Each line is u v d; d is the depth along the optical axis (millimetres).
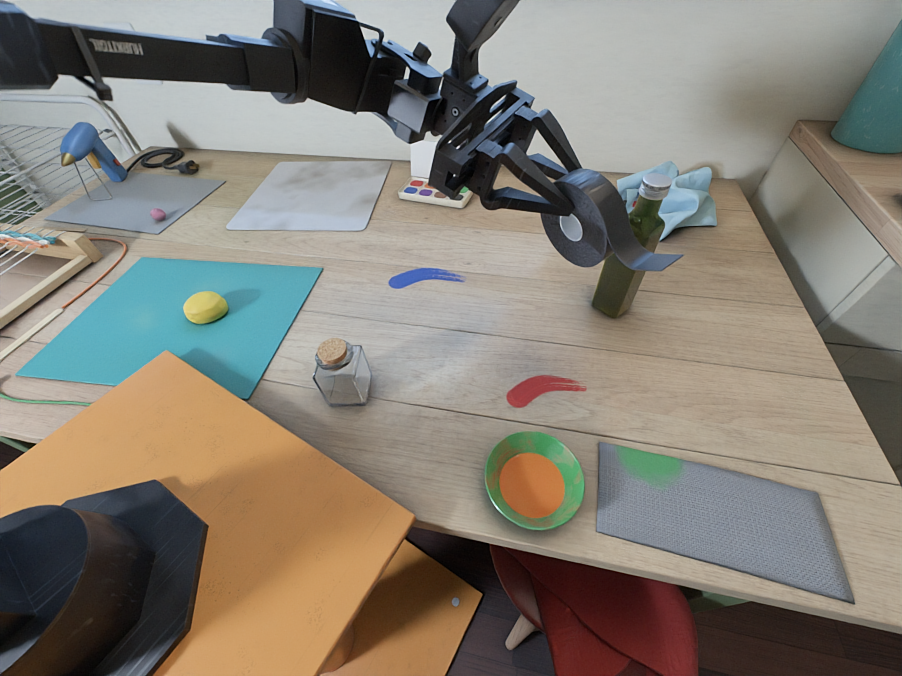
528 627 710
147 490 391
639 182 719
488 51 739
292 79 267
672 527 376
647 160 828
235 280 654
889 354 597
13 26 159
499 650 889
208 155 1002
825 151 635
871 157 610
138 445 435
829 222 606
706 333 540
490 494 379
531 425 457
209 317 576
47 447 438
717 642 883
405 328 569
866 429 437
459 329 563
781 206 731
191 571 341
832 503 387
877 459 414
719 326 547
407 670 863
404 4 711
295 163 943
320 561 350
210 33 817
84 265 692
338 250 704
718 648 876
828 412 453
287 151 990
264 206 813
